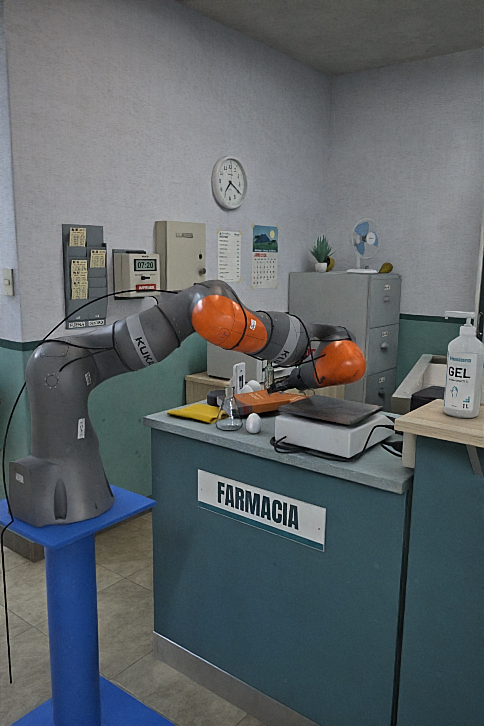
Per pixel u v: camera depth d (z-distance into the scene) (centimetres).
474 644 138.8
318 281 398.6
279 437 167.8
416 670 149.2
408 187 402.7
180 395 342.0
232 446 173.3
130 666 208.8
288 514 167.1
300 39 353.7
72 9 257.9
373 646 156.1
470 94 370.5
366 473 147.3
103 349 149.9
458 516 137.0
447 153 383.9
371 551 152.6
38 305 262.5
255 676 184.3
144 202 303.1
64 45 257.0
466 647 140.1
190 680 202.4
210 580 191.0
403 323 417.9
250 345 147.8
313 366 154.5
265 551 174.8
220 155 343.9
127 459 315.7
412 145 397.2
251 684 185.9
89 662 161.8
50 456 146.4
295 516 165.6
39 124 252.3
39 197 256.5
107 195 284.5
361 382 388.9
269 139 378.0
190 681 201.9
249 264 377.6
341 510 156.5
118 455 310.4
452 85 376.4
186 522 194.3
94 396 293.2
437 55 378.2
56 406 141.5
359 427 158.2
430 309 404.6
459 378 131.6
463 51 369.6
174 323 149.0
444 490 138.2
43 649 217.1
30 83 246.8
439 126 384.7
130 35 283.7
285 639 174.7
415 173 398.5
